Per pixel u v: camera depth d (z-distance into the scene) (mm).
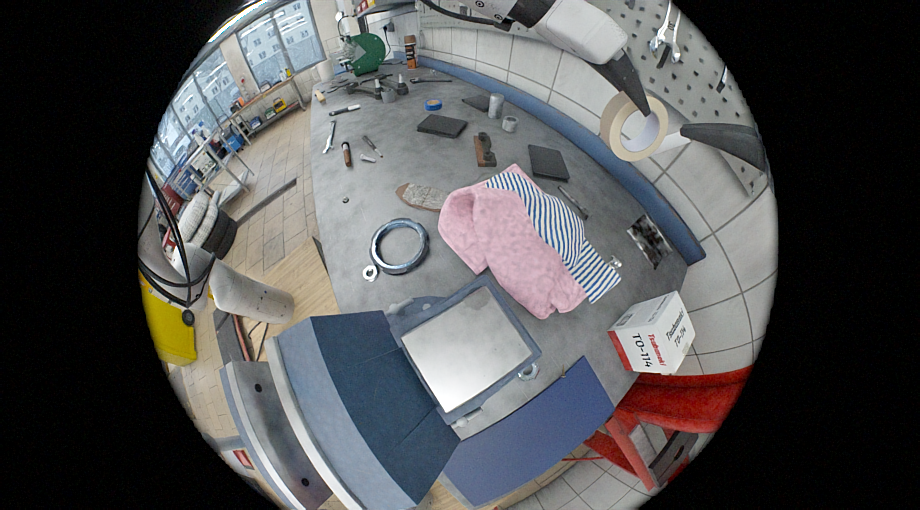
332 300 405
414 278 275
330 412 63
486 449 160
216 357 704
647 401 219
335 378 74
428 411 103
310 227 1347
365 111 545
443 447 85
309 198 1501
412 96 590
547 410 182
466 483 132
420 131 454
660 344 137
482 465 147
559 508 293
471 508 107
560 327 239
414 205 331
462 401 106
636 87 99
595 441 532
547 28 87
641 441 162
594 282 258
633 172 338
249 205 1507
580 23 65
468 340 127
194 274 128
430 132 449
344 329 103
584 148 432
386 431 71
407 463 61
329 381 71
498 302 152
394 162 397
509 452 156
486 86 601
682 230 269
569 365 213
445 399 107
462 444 164
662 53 132
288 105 2479
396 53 1002
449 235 296
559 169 372
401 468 56
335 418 62
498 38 441
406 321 140
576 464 557
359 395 78
